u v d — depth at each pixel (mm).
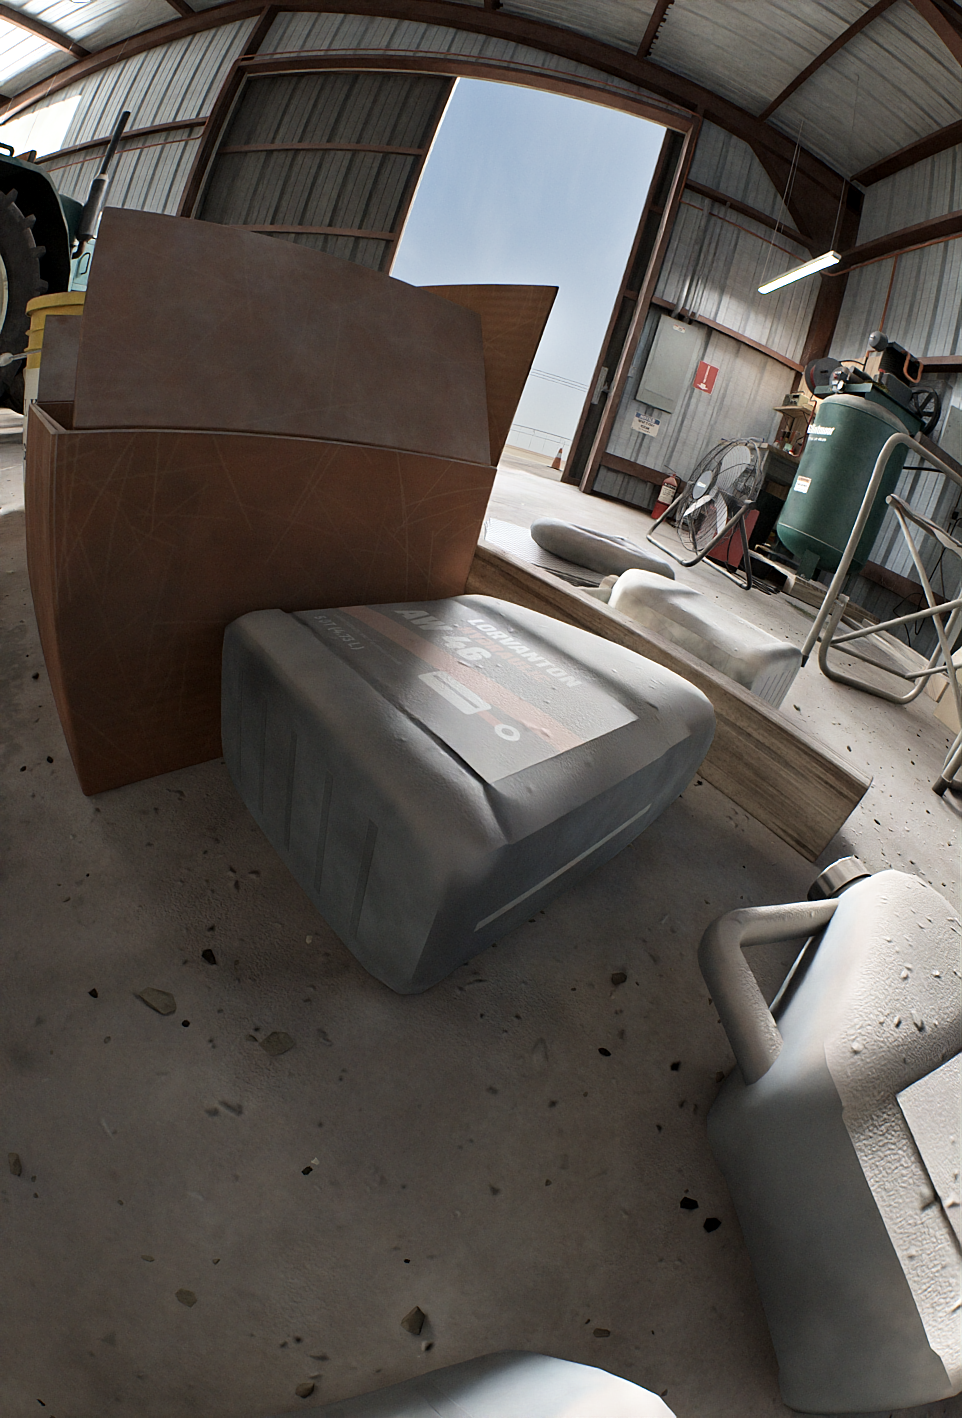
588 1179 155
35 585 332
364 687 211
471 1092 184
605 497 4437
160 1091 146
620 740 247
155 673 257
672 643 503
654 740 265
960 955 166
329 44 2010
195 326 188
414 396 296
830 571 2524
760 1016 174
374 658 242
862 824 471
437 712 215
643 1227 136
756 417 3889
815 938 243
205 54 1878
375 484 299
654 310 3512
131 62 1696
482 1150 162
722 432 4007
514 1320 99
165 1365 53
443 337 305
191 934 212
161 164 2675
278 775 235
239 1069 166
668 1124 181
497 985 236
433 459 319
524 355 328
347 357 255
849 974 162
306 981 212
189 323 185
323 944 232
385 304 265
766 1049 161
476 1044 206
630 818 277
